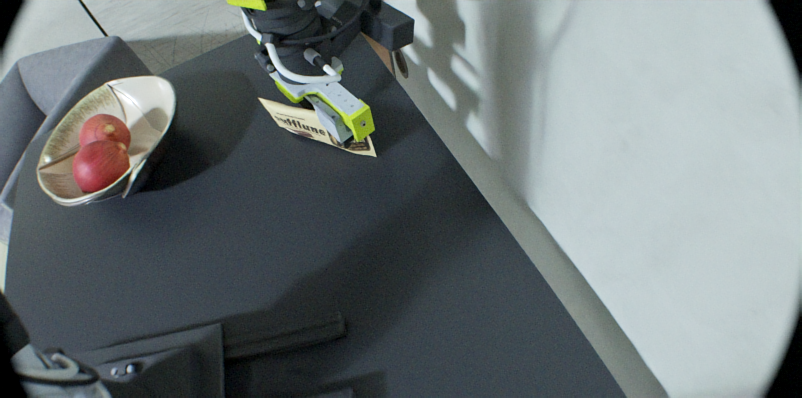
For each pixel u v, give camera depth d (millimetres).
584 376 302
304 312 367
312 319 341
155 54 1700
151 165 449
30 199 517
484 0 333
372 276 378
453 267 372
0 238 1168
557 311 335
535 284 351
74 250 448
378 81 538
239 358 342
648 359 318
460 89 477
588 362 307
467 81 446
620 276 315
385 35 341
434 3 435
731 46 148
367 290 371
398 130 481
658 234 250
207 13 1669
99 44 1137
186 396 296
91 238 455
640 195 253
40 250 457
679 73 183
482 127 463
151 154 433
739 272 192
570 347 317
